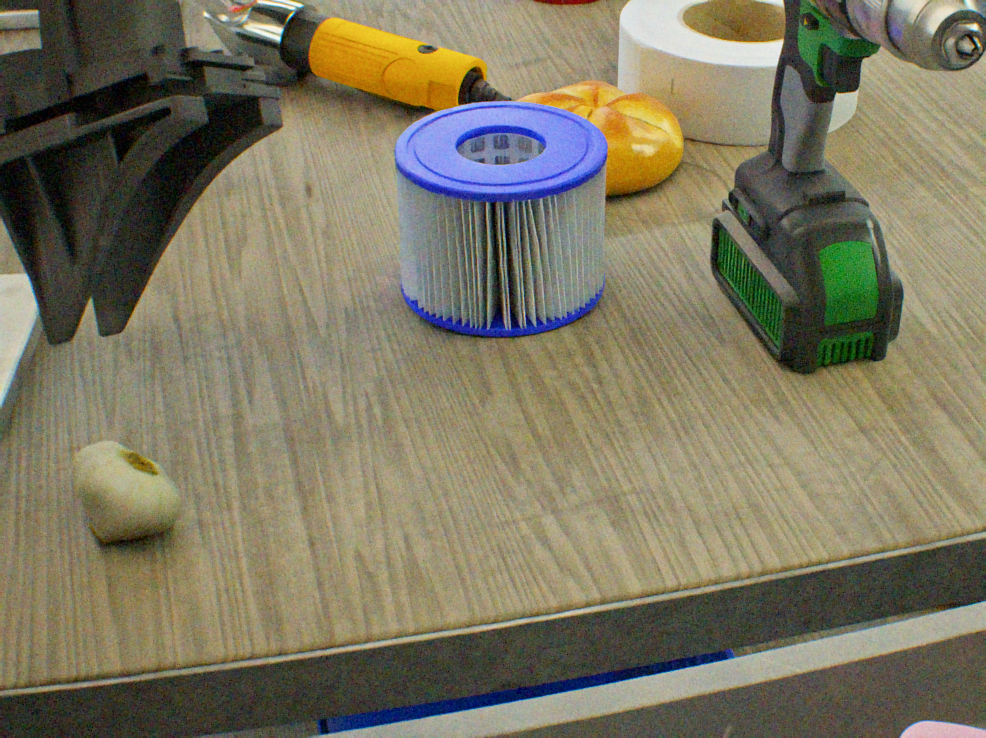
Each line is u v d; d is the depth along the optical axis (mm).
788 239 773
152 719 599
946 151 1007
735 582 656
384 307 823
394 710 1366
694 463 722
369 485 697
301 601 630
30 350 763
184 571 640
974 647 579
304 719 622
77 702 583
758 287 807
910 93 1082
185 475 695
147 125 608
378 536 668
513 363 784
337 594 635
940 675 580
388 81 1008
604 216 915
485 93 996
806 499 702
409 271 812
